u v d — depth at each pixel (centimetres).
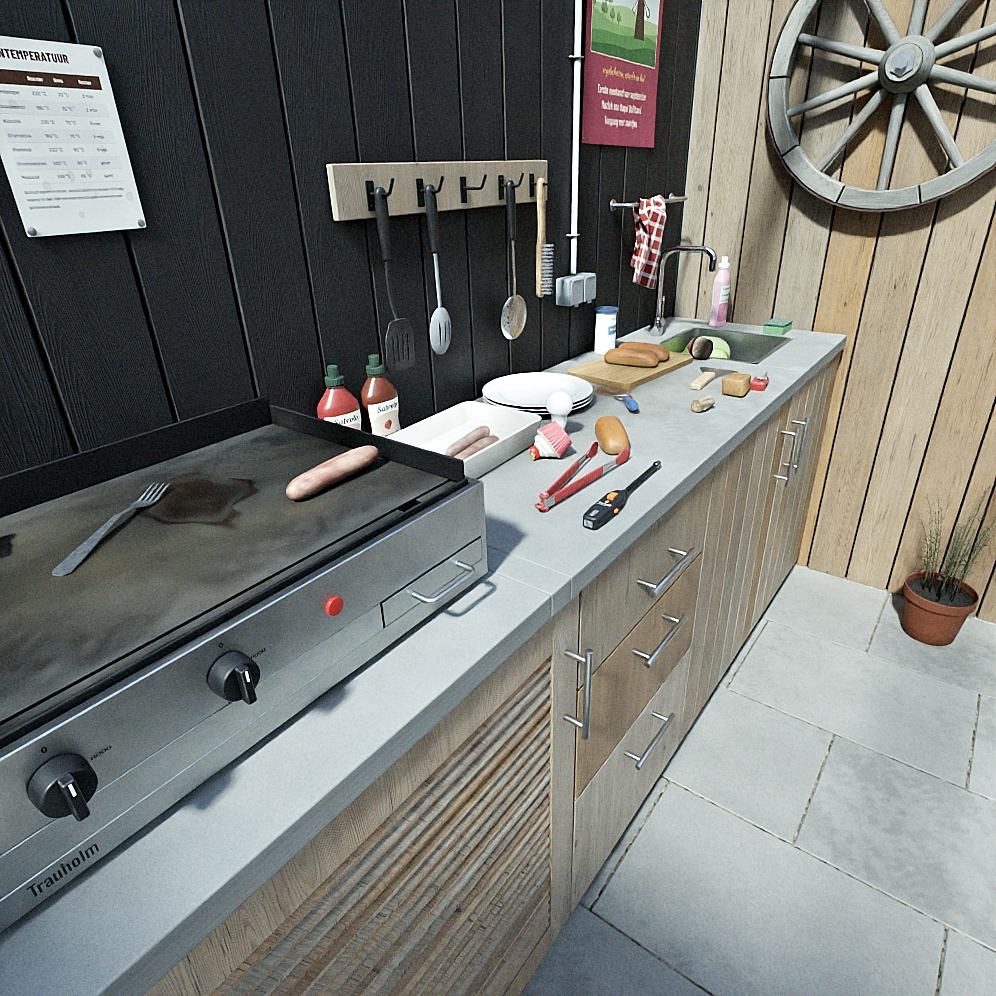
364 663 74.3
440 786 77.2
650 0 176.5
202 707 56.6
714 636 167.1
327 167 109.9
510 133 145.5
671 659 140.7
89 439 91.6
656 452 126.2
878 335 204.9
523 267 161.6
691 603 142.3
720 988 122.9
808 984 123.1
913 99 178.8
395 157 121.9
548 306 174.8
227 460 91.1
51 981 45.6
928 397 203.0
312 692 67.0
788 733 177.1
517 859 101.5
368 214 117.8
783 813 155.4
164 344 96.6
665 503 111.0
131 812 53.6
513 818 96.4
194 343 100.2
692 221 226.3
